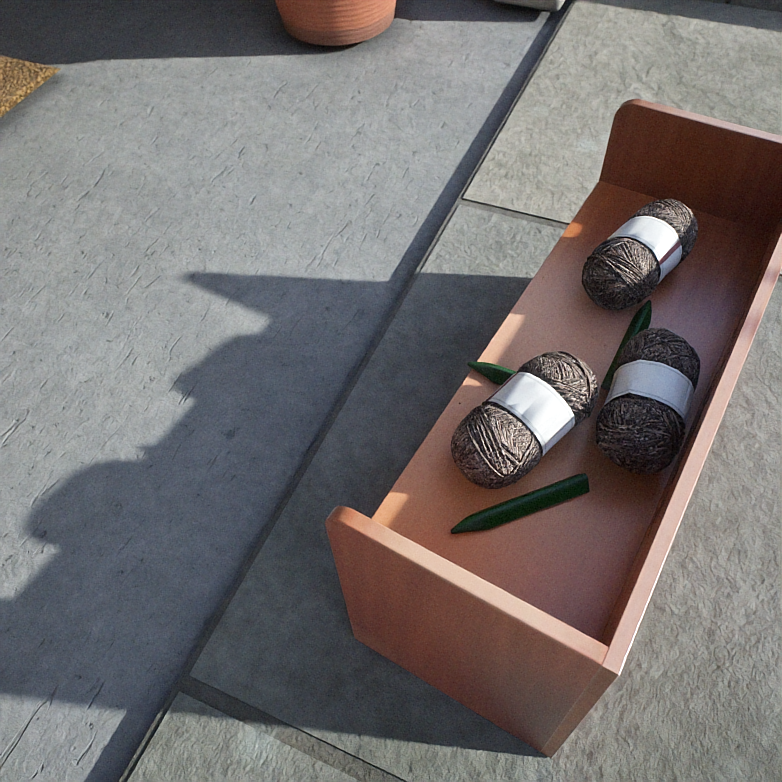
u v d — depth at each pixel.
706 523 0.556
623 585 0.399
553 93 0.922
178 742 0.477
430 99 0.956
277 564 0.550
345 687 0.494
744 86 0.913
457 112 0.935
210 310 0.739
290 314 0.731
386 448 0.609
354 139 0.909
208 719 0.485
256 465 0.624
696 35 0.993
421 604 0.373
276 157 0.893
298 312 0.732
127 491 0.614
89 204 0.853
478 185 0.816
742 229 0.569
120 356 0.707
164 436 0.647
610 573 0.403
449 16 1.090
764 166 0.529
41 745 0.495
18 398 0.680
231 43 1.069
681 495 0.347
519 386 0.421
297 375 0.683
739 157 0.534
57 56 1.068
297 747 0.474
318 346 0.703
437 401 0.637
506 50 1.023
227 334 0.718
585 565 0.407
